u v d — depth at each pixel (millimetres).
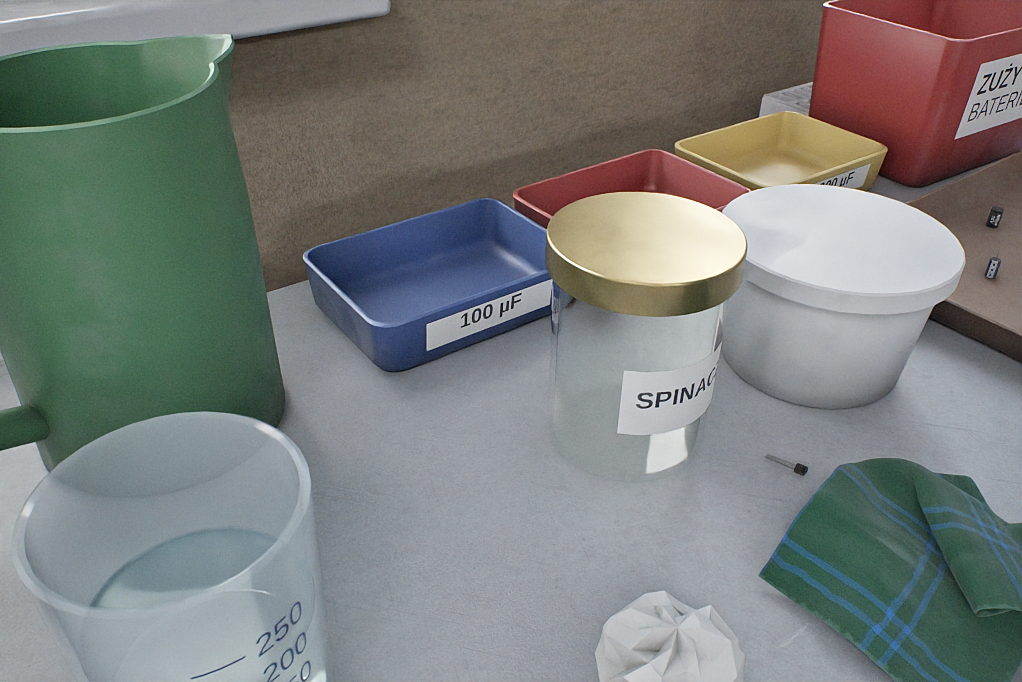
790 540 323
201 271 322
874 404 418
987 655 295
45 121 357
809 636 307
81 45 349
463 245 529
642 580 328
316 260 474
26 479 368
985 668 292
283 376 431
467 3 672
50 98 354
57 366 319
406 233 502
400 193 720
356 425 401
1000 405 418
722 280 316
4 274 300
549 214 560
